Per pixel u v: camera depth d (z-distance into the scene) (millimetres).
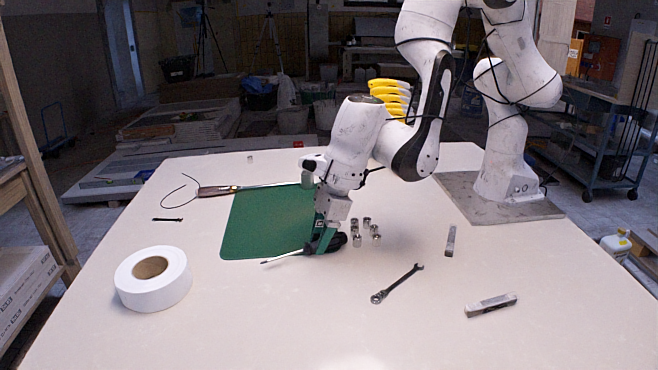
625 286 647
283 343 568
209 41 7793
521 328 576
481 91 897
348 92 6029
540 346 537
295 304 648
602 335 541
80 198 2369
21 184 1164
